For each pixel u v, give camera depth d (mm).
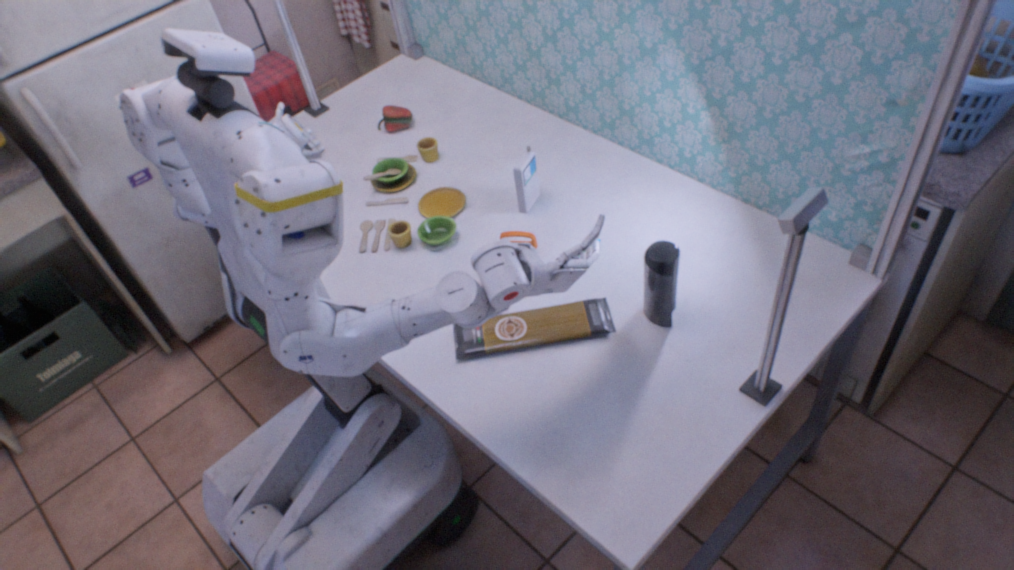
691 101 1728
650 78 1778
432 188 1978
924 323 2063
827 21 1370
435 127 2168
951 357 2373
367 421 1811
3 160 2146
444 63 2393
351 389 1772
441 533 2059
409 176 2015
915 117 1358
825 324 1526
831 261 1640
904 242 1812
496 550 2120
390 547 1858
